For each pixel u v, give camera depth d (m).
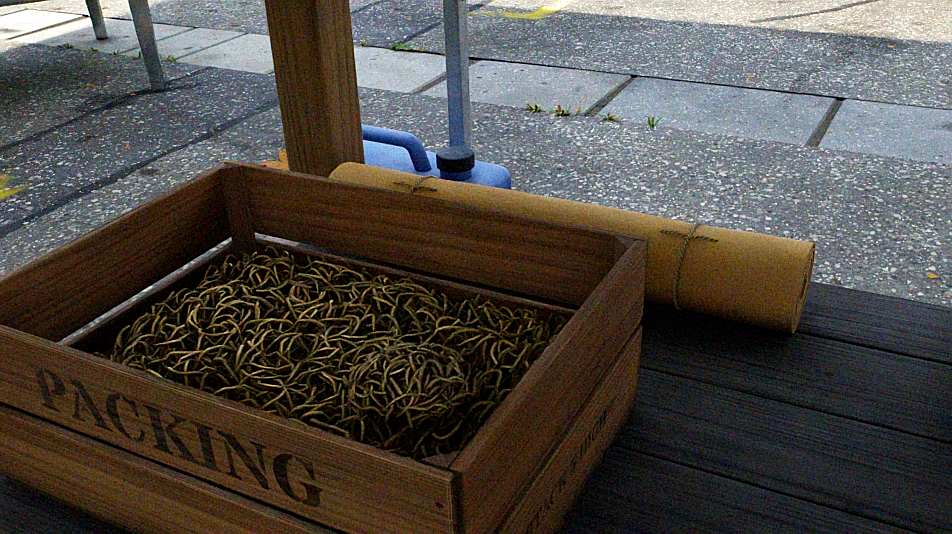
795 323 0.855
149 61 2.324
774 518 0.653
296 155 1.111
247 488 0.554
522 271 0.750
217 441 0.545
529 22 2.852
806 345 0.842
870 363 0.814
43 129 2.139
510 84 2.316
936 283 1.378
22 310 0.685
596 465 0.695
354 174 1.020
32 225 1.677
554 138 1.967
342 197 0.804
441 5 3.099
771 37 2.601
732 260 0.834
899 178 1.719
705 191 1.699
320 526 0.548
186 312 0.761
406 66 2.491
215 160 1.927
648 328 0.877
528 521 0.577
